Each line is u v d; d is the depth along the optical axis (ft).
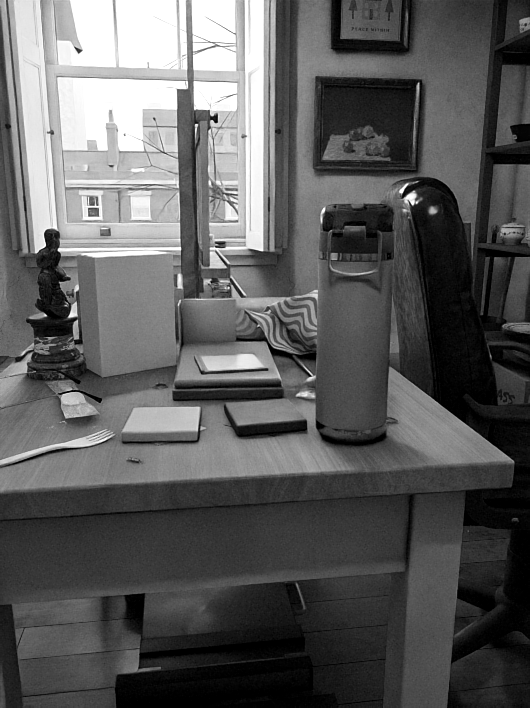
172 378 3.020
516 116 9.678
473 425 3.590
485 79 9.473
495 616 4.642
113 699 4.297
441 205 3.393
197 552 2.118
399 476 2.011
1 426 2.363
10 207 8.855
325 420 2.193
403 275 4.205
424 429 2.345
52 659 4.672
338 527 2.174
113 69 9.069
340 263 2.027
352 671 4.561
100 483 1.884
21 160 8.090
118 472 1.962
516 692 4.370
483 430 3.593
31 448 2.152
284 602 4.111
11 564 2.031
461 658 4.696
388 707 2.510
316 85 9.021
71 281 9.309
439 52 9.280
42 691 4.366
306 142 9.316
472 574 5.763
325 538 2.177
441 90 9.418
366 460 2.059
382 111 9.311
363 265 2.011
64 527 2.027
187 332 3.396
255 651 3.660
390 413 2.524
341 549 2.197
